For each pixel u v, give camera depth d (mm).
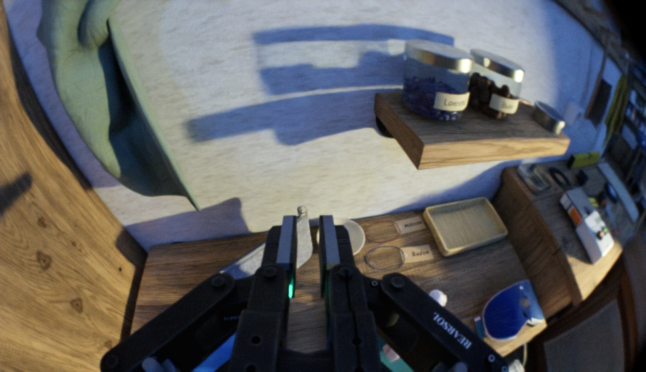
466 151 220
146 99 223
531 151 214
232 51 274
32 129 256
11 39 161
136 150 303
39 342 209
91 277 373
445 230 453
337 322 63
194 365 76
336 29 255
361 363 51
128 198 451
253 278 87
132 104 274
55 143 314
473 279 369
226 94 319
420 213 502
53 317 256
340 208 506
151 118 220
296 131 370
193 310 75
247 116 347
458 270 391
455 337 54
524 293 258
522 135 207
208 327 90
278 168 421
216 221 515
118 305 432
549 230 287
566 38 149
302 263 466
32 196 260
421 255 432
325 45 272
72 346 273
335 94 325
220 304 80
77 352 279
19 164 233
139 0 203
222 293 82
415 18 232
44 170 288
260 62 288
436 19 227
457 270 391
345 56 283
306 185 454
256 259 373
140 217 495
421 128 234
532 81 259
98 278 392
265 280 86
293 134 373
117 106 239
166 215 494
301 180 444
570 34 134
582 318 305
